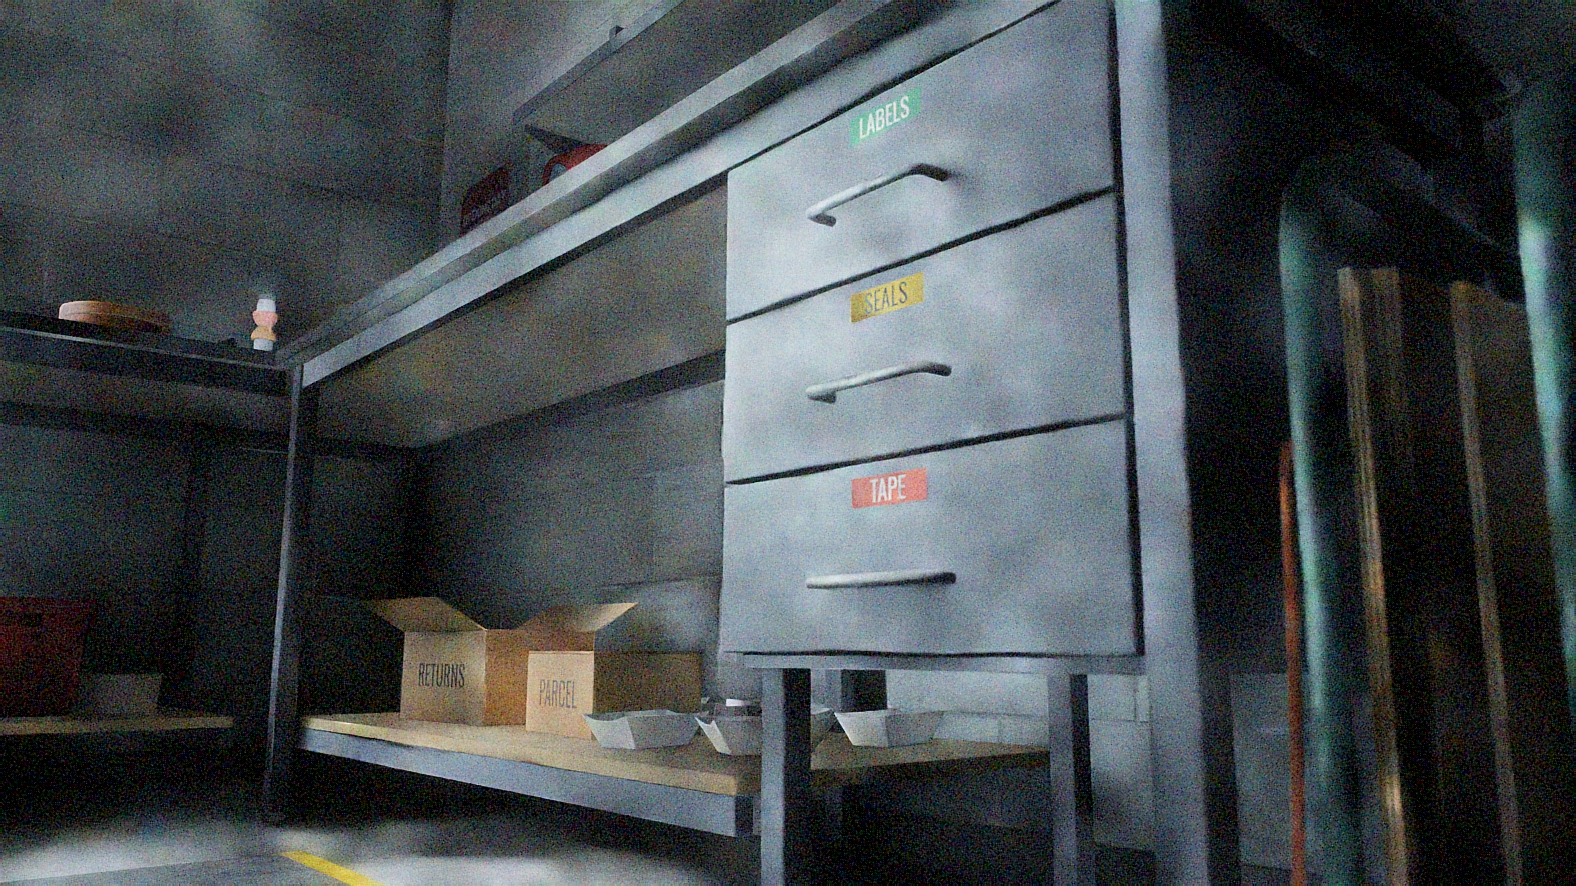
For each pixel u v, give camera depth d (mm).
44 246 2803
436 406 2710
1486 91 1182
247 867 1691
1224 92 970
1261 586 907
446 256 1713
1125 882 1467
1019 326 903
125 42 2975
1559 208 593
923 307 986
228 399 2640
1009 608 881
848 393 1048
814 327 1094
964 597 916
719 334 2084
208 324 3017
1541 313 589
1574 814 652
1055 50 906
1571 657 564
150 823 2147
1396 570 659
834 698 1838
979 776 1675
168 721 2150
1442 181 1214
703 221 1534
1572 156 1178
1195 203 829
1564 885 630
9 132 2786
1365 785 1265
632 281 1785
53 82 2860
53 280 2806
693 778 1247
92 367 2150
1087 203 866
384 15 3436
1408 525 651
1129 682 1503
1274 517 934
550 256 1538
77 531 2772
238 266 3083
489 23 3342
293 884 1570
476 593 3002
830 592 1037
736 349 1186
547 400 2641
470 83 3401
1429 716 633
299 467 2279
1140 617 801
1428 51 1095
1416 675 643
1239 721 1383
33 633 2196
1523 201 602
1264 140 1005
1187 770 755
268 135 3176
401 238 3383
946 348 961
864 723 1554
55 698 2212
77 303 2283
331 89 3305
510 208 1562
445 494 3220
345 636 3139
